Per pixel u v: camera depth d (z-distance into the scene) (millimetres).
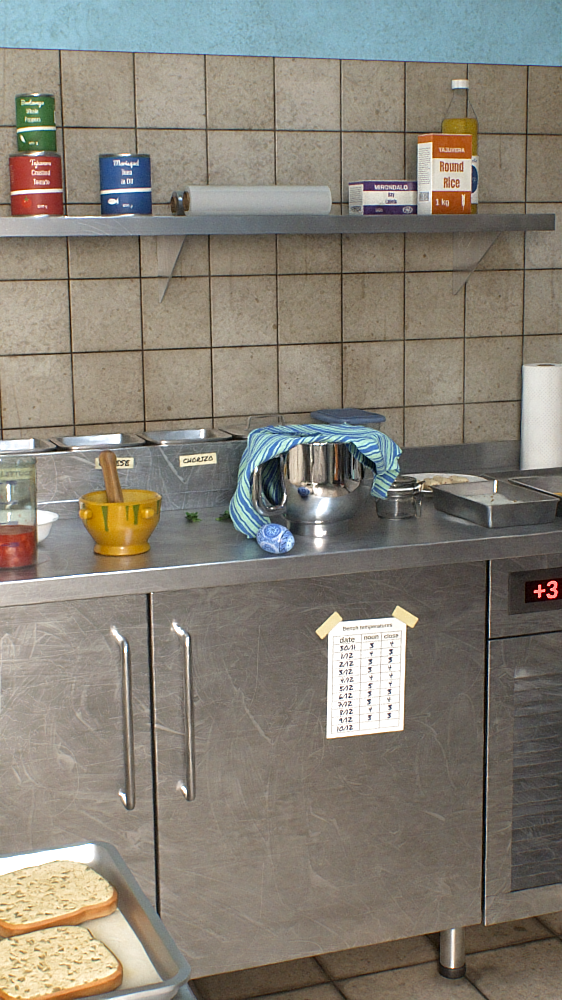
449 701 2536
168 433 2908
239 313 2979
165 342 2935
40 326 2841
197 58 2859
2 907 1163
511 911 2659
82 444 2849
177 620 2332
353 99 2986
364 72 2984
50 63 2762
